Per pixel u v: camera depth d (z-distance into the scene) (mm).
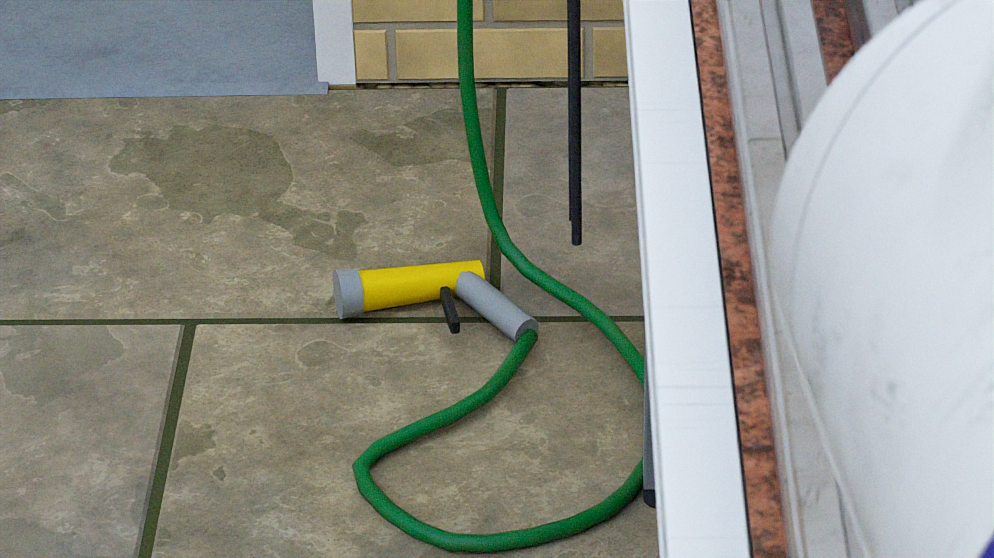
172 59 2955
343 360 2465
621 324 2502
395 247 2625
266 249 2628
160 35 3005
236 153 2787
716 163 1125
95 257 2624
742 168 1094
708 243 1078
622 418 2377
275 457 2342
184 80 2913
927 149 558
